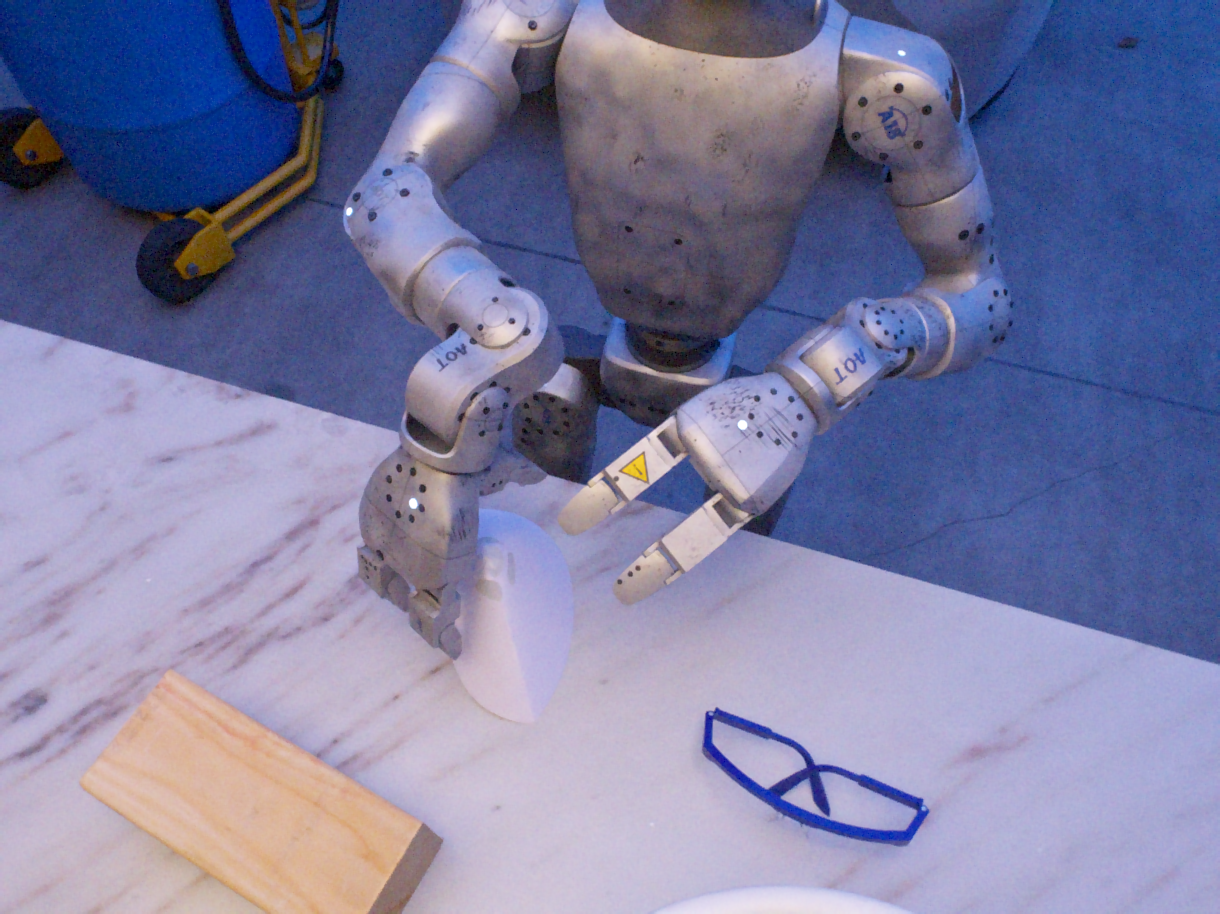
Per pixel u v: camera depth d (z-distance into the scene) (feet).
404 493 1.846
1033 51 8.097
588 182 2.335
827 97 2.023
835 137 7.449
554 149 7.340
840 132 7.483
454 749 2.200
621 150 2.190
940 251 2.258
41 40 5.291
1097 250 6.789
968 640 2.360
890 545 5.458
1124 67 7.985
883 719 2.249
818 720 2.246
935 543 5.468
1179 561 5.419
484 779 2.164
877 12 5.527
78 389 2.764
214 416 2.715
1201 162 7.325
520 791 2.150
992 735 2.230
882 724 2.242
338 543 2.494
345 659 2.318
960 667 2.321
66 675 2.290
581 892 2.035
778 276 2.518
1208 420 5.969
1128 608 5.255
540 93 7.720
